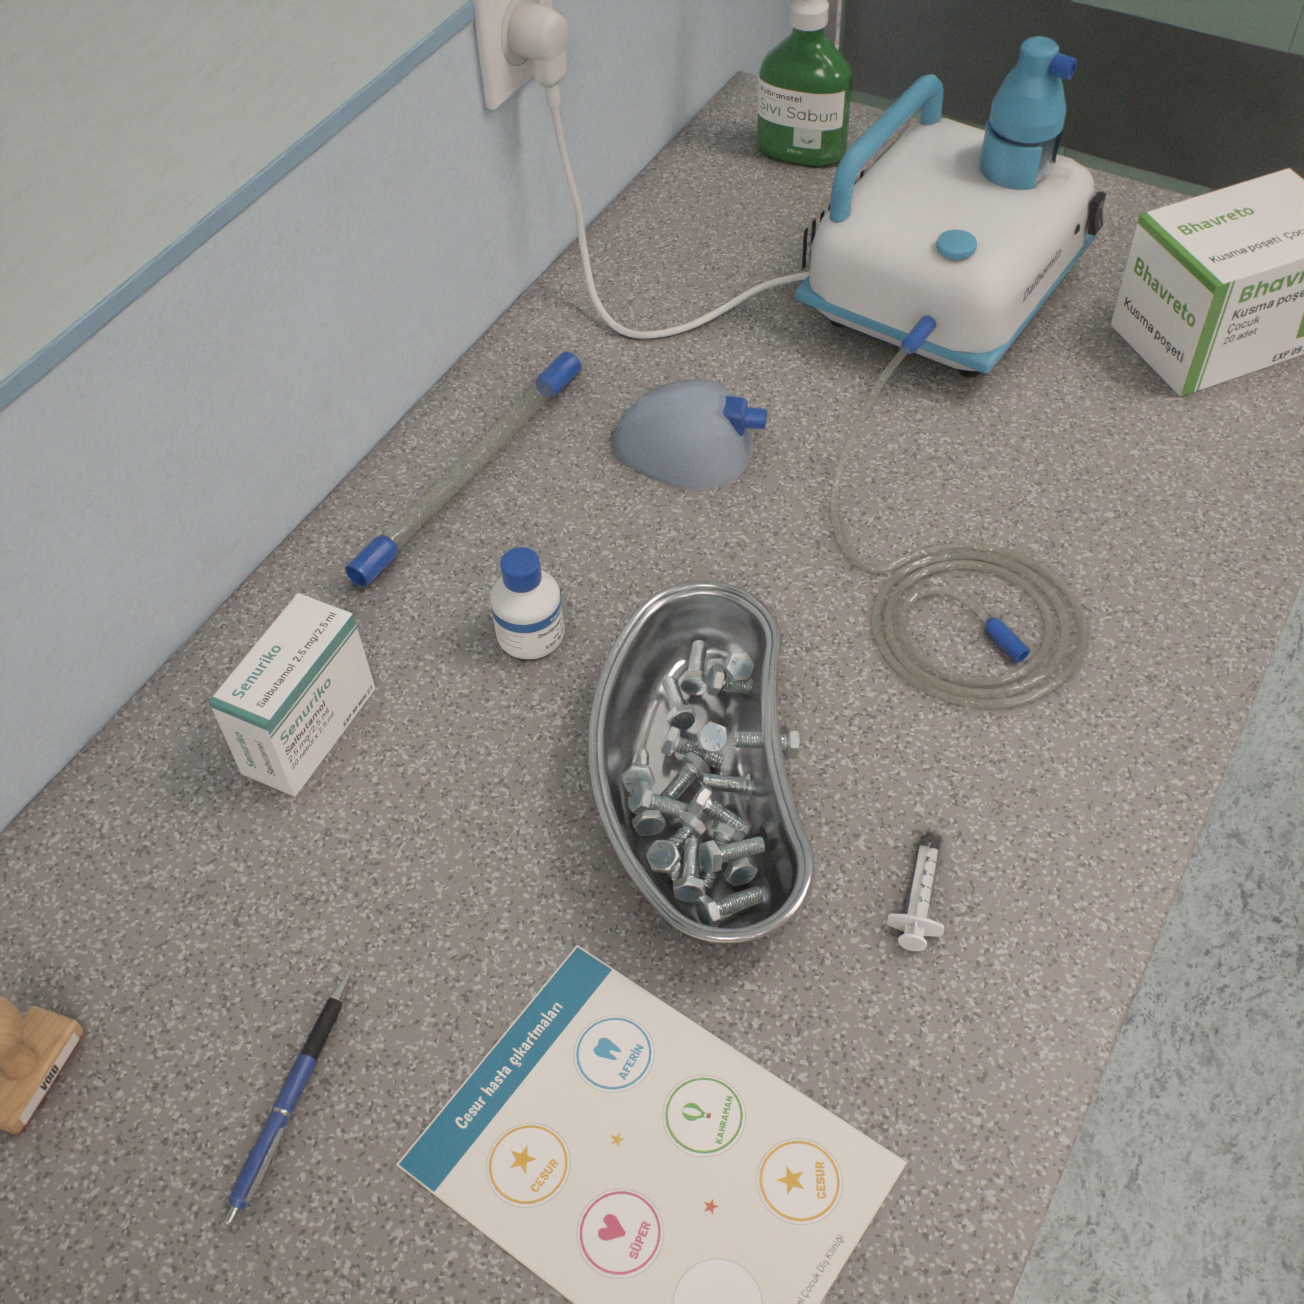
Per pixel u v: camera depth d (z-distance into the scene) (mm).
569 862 858
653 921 833
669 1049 784
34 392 780
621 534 1016
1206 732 901
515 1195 739
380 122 947
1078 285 1166
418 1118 767
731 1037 789
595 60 1149
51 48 708
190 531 936
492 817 878
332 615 881
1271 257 1022
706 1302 706
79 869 865
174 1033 800
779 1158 746
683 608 931
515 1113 765
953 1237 722
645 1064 779
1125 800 873
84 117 741
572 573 996
